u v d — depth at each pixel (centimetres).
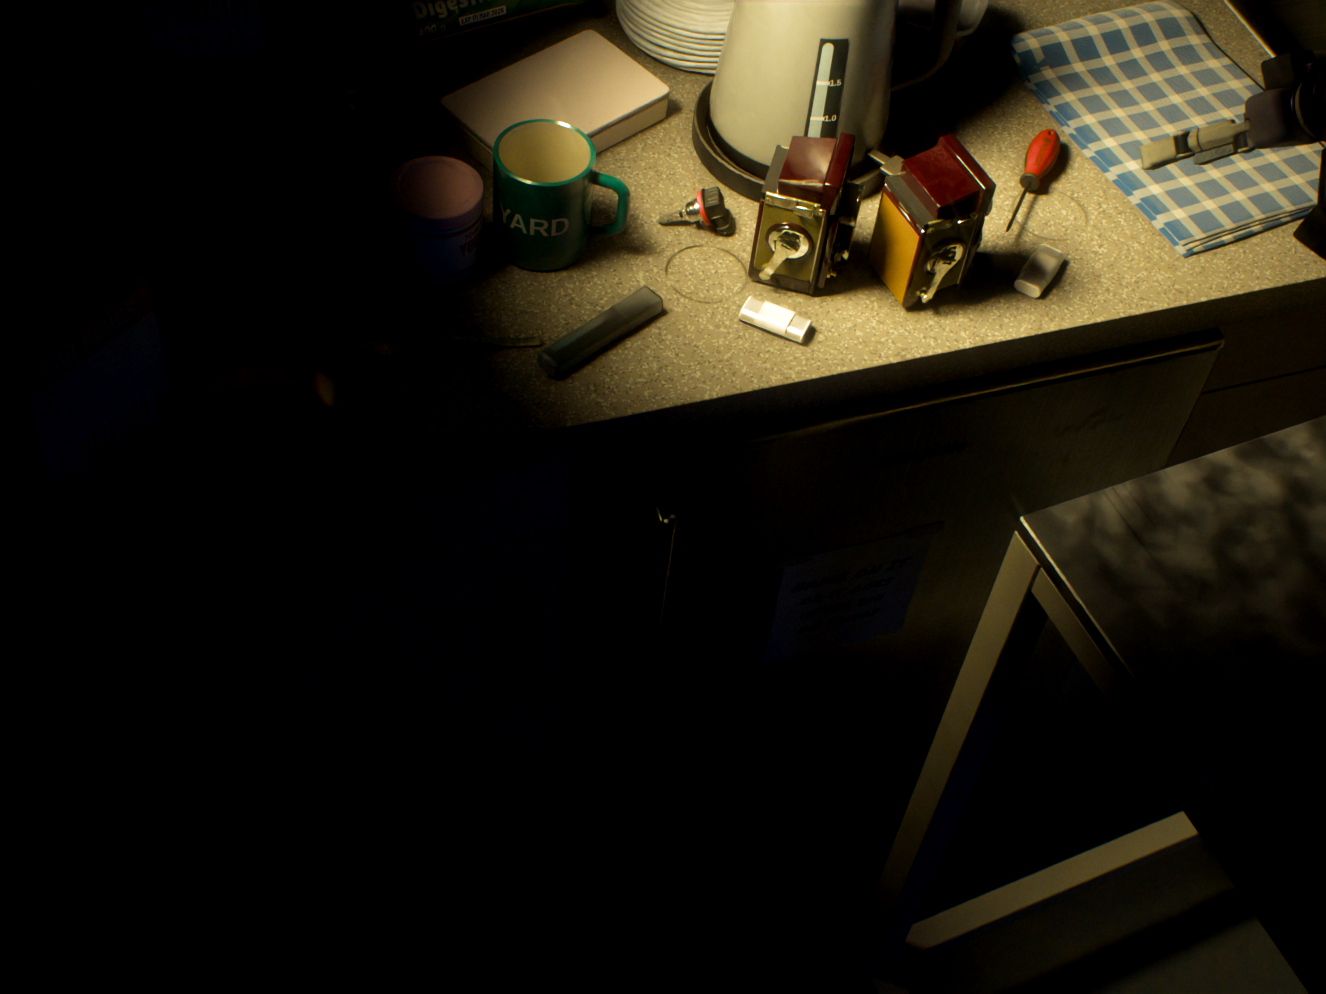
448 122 149.0
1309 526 127.9
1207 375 156.8
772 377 136.2
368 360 132.8
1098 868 189.9
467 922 200.2
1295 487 130.3
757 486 145.3
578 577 152.5
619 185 137.1
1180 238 151.3
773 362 137.3
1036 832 215.8
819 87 141.5
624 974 198.2
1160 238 152.0
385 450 127.3
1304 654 120.3
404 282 138.5
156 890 169.1
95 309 115.6
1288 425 177.1
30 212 139.0
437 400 131.0
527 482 140.7
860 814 203.6
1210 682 117.9
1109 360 150.4
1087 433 157.0
